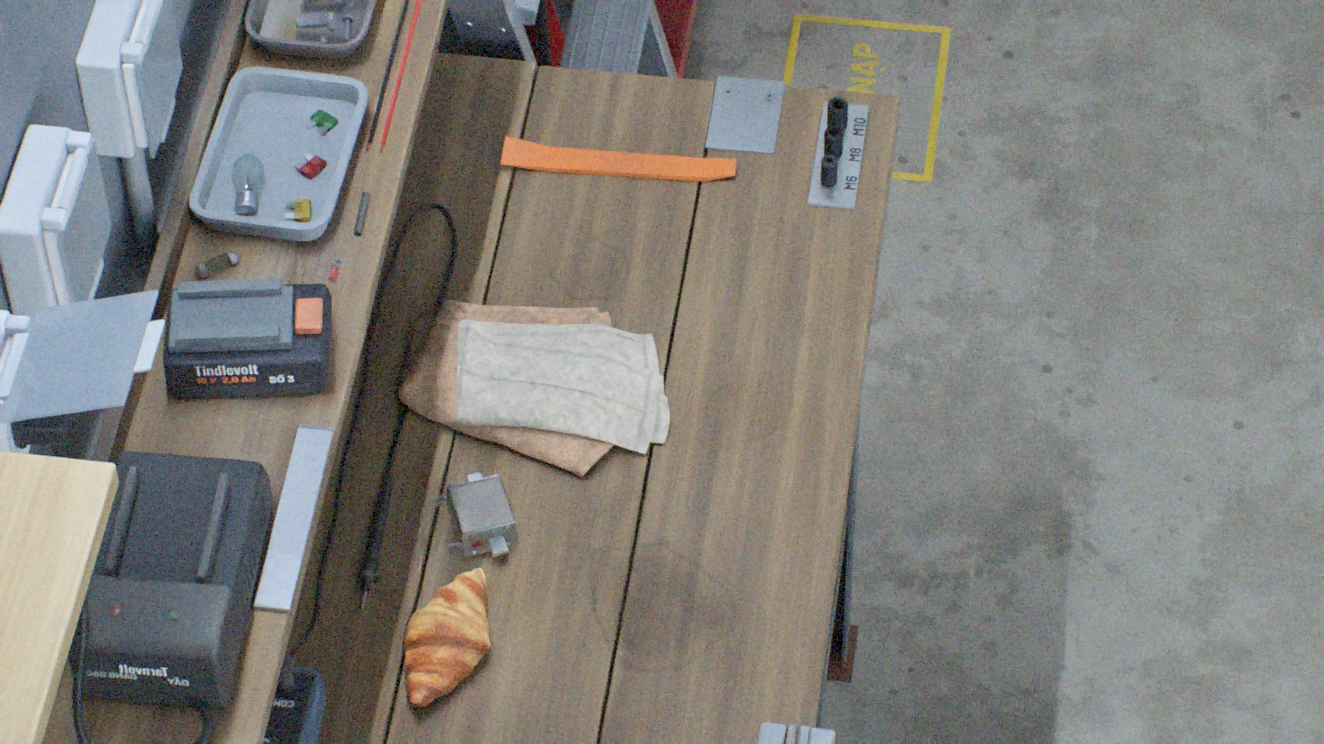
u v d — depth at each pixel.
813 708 2.746
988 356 3.996
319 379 2.585
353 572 2.833
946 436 3.926
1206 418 3.936
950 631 3.763
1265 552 3.820
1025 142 4.199
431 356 2.921
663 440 2.904
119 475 2.478
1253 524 3.844
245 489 2.468
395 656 2.782
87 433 2.637
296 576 2.492
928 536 3.841
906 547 3.832
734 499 2.872
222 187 2.724
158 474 2.478
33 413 2.286
